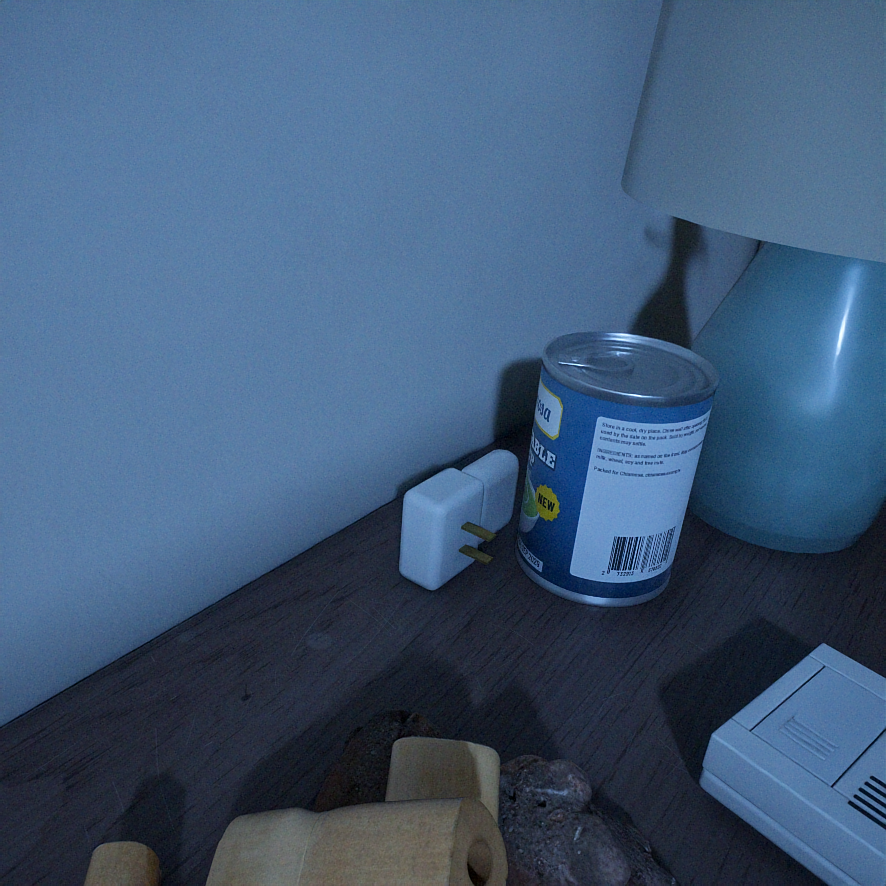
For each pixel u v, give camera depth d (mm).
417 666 344
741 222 337
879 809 259
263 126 311
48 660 314
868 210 310
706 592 405
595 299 597
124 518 320
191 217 299
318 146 336
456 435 503
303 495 404
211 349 327
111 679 325
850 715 294
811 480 413
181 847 263
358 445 426
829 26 299
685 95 353
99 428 297
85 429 293
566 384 354
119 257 281
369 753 278
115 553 322
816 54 304
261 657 342
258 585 384
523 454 520
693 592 404
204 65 282
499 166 444
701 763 309
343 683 332
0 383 262
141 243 286
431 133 390
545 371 369
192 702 317
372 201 373
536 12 424
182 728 306
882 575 429
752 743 279
